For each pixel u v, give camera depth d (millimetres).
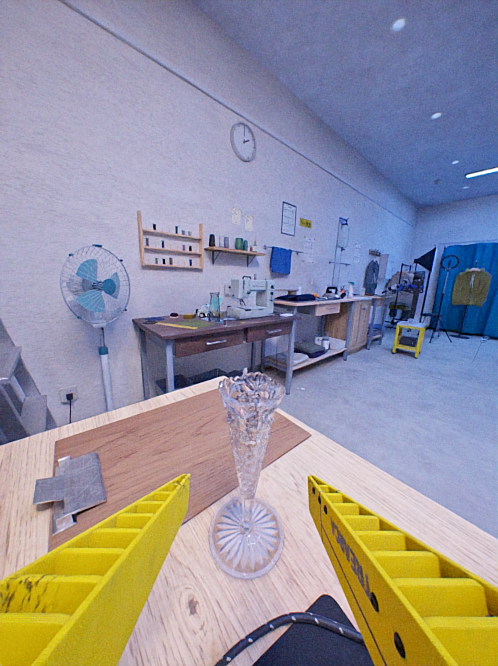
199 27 1556
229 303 2156
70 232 1304
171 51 1472
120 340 1582
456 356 3367
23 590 54
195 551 209
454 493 1147
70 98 1206
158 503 95
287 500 260
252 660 150
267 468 304
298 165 2436
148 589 77
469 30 1616
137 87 1388
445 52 1774
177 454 318
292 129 2286
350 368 2766
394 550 74
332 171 2821
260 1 1486
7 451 318
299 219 2605
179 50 1501
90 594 51
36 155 1162
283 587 187
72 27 1165
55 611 53
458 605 54
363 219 3635
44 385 1351
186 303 1862
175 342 1248
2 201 1115
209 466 299
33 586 54
